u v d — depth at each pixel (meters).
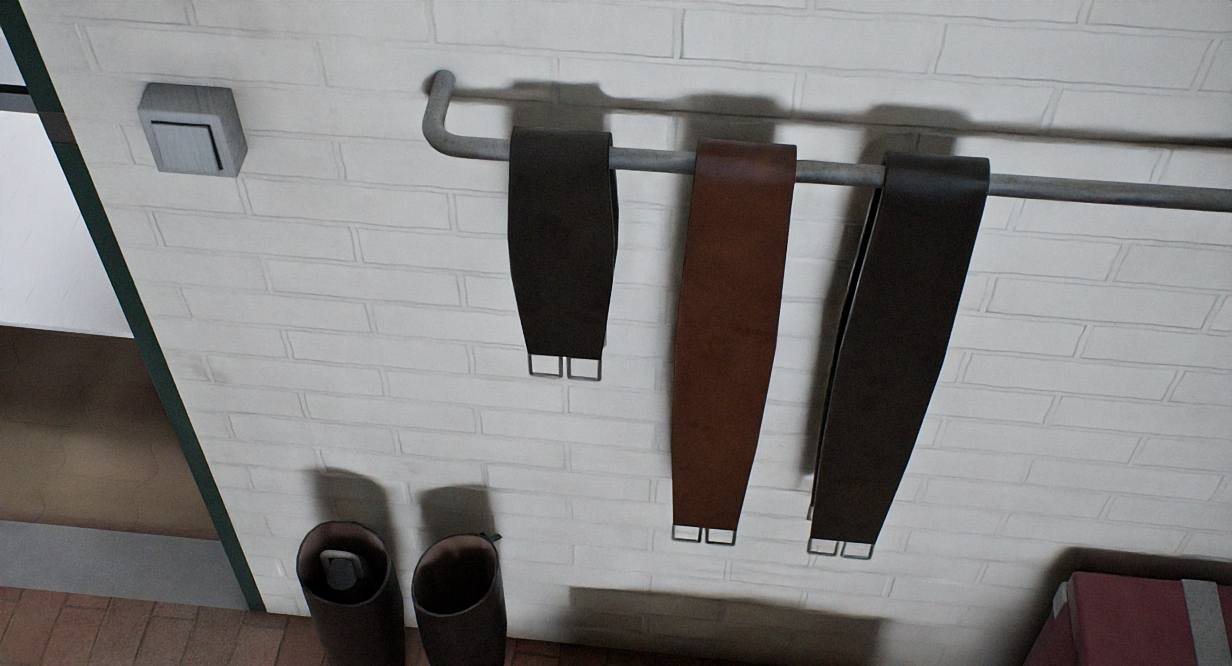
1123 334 1.405
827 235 1.345
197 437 1.776
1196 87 1.155
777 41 1.169
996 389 1.500
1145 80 1.155
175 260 1.498
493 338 1.538
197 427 1.757
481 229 1.399
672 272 1.414
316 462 1.789
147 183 1.406
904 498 1.687
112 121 1.342
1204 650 1.610
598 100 1.244
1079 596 1.660
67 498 2.294
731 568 1.872
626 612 2.008
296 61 1.253
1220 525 1.649
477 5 1.178
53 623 2.146
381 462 1.769
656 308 1.462
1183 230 1.283
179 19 1.231
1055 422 1.532
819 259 1.373
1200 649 1.611
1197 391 1.461
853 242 1.348
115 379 2.454
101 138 1.363
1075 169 1.241
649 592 1.953
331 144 1.330
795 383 1.535
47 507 2.284
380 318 1.534
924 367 1.305
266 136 1.332
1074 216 1.286
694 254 1.222
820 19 1.146
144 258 1.502
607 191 1.176
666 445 1.661
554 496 1.783
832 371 1.393
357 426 1.711
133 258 1.504
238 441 1.771
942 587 1.842
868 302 1.244
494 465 1.742
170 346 1.625
